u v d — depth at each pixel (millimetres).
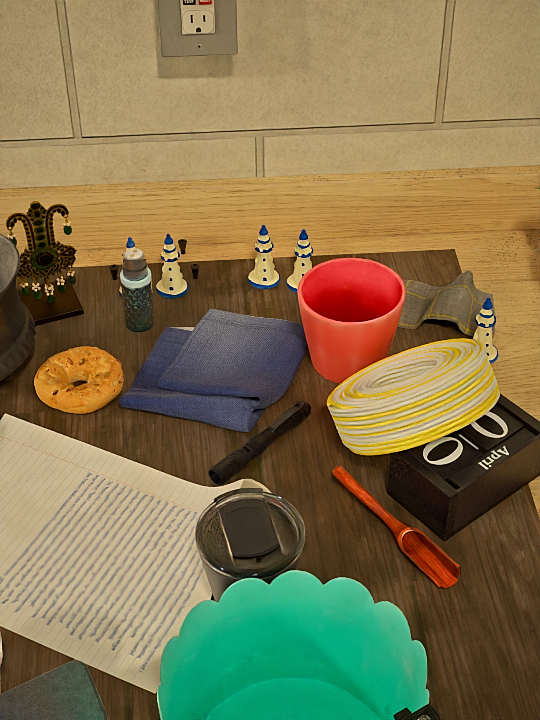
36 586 1030
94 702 927
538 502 1101
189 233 1392
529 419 1096
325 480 1122
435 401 1037
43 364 1209
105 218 1370
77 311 1302
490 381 1075
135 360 1251
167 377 1204
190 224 1383
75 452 1149
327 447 1154
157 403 1167
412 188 1372
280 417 1157
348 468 1133
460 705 941
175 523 1083
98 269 1369
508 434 1086
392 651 883
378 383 1136
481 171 1374
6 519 1087
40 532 1076
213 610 879
